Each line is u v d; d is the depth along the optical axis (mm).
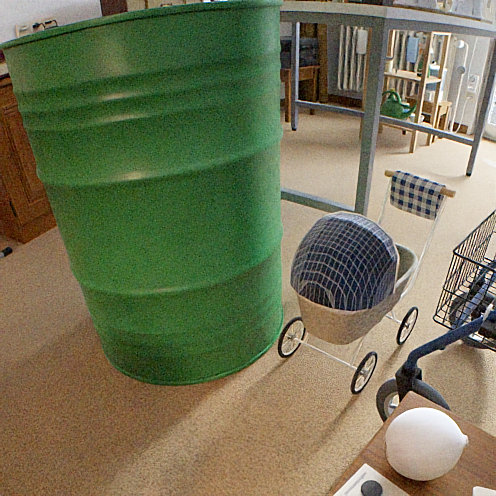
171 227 804
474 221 1797
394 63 2452
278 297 1207
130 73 532
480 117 1837
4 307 1435
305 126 2583
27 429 1117
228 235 877
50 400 1172
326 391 1185
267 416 1137
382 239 872
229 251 911
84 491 1013
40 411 1151
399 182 1056
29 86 549
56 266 1572
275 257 1071
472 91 2385
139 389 1189
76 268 956
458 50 2224
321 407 1154
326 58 2548
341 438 1101
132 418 1134
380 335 1315
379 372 1227
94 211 761
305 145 2324
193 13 480
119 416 1138
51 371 1237
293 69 2143
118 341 1100
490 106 2458
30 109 594
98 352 1276
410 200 1084
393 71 2070
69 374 1227
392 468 531
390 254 888
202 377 1188
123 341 1084
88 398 1174
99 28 457
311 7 848
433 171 2144
